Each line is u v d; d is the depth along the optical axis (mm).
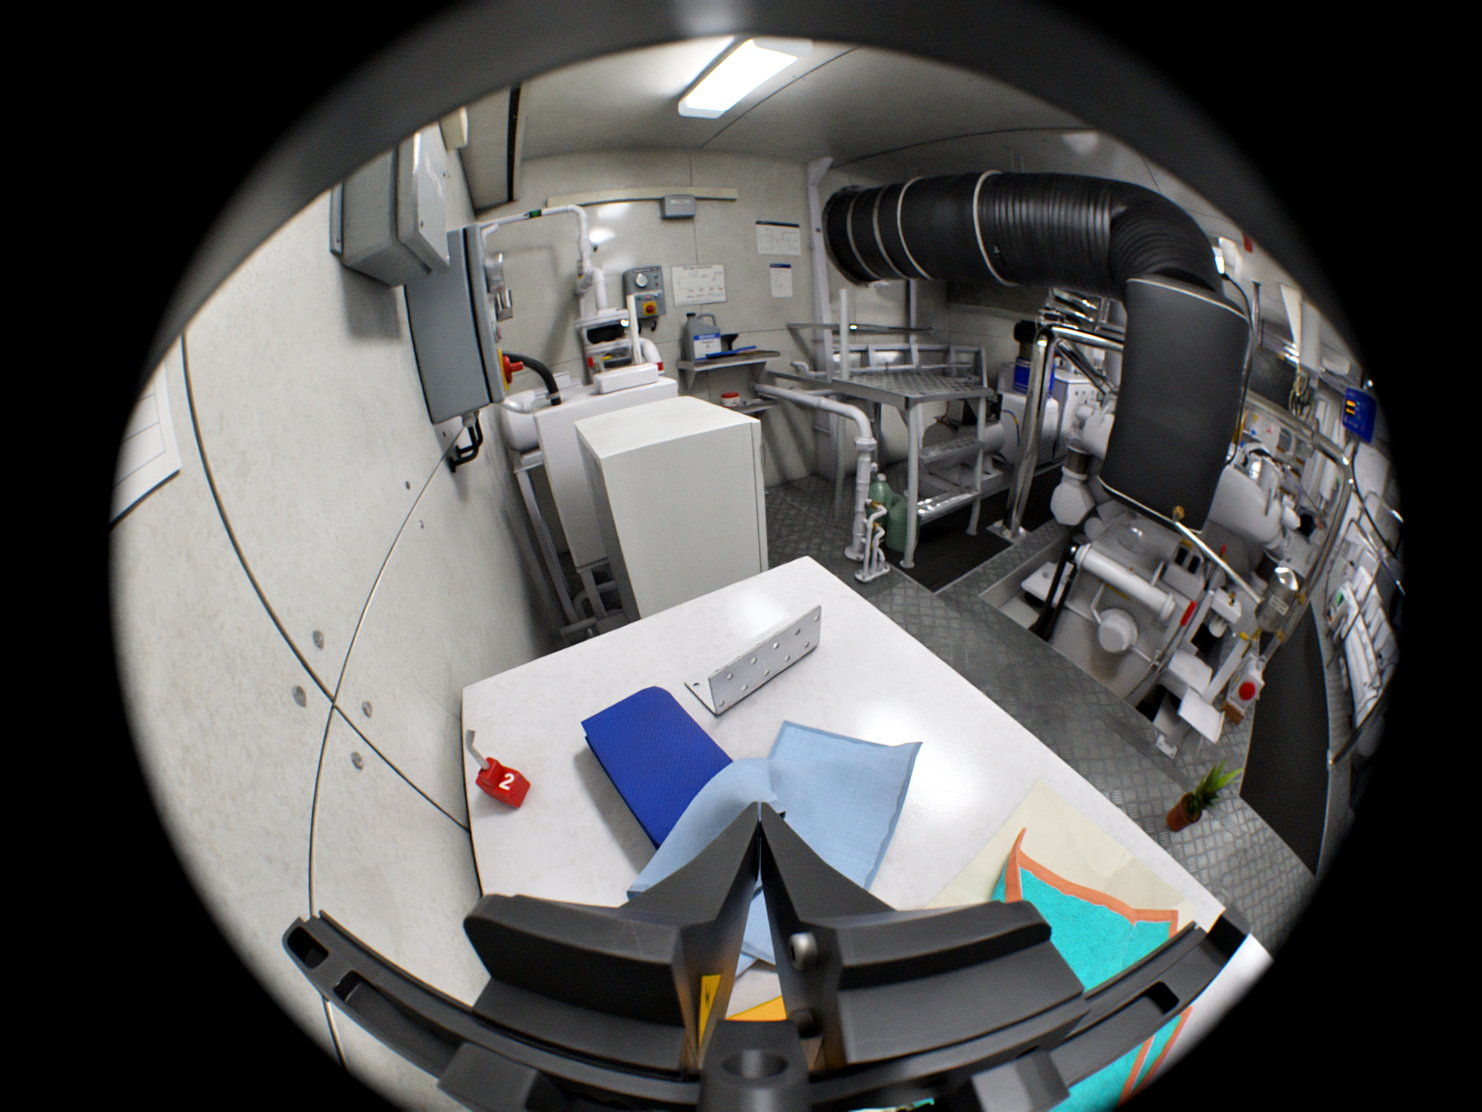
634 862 187
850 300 2403
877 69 651
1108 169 805
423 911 107
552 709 279
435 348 386
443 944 103
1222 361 567
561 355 1767
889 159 1544
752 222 1841
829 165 1742
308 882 51
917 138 1200
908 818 201
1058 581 1593
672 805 192
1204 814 652
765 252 1975
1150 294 691
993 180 1138
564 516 936
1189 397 724
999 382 3337
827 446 2744
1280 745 636
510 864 177
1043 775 205
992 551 2047
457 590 406
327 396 161
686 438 608
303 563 126
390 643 209
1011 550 2041
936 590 1812
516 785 209
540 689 295
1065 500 2003
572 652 329
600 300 1270
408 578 273
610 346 1326
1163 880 114
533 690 294
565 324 1696
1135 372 878
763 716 272
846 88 821
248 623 74
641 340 1324
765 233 1908
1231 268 994
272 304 77
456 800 210
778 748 247
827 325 1997
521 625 740
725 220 1771
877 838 187
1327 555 488
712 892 59
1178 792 770
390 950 68
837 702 277
